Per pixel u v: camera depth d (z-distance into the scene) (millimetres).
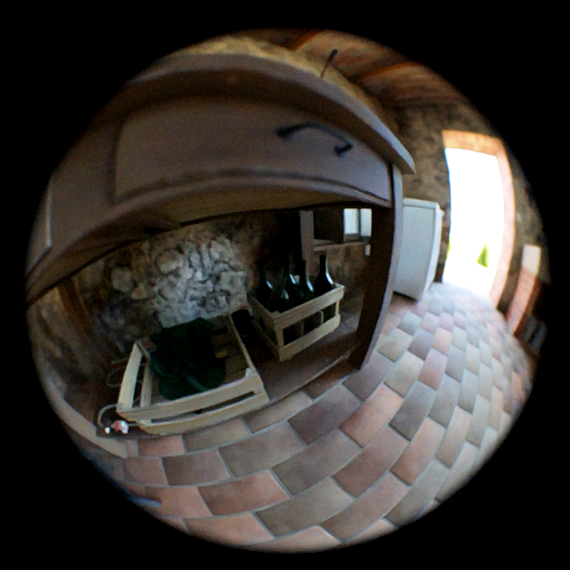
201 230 563
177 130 62
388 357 611
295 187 162
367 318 490
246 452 294
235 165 112
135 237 257
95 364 314
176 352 414
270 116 98
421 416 285
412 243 889
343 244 1151
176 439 274
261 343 574
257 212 570
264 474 220
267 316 424
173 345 389
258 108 86
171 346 403
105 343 376
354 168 188
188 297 627
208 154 93
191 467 186
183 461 197
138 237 277
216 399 242
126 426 137
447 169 638
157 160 68
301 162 144
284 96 79
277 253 808
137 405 238
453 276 1427
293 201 399
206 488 124
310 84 58
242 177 125
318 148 145
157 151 63
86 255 143
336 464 237
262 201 349
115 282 381
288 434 365
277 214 728
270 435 363
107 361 322
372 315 468
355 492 118
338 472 208
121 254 376
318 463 252
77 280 219
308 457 278
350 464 225
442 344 556
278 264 837
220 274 681
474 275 1407
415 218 793
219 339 522
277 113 98
